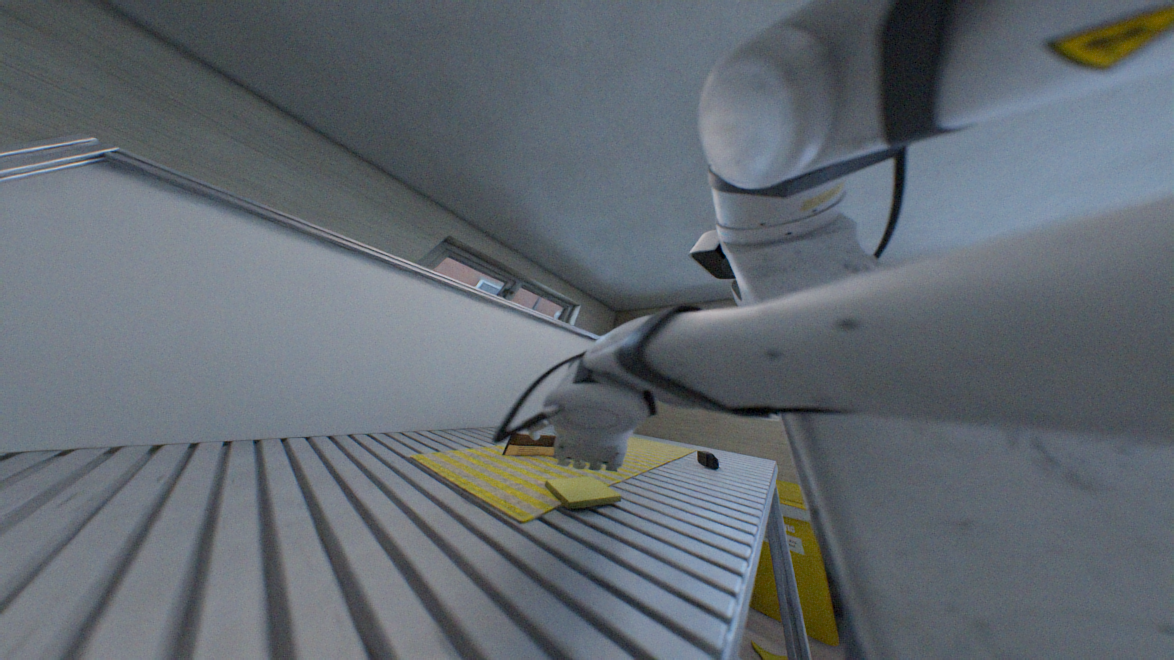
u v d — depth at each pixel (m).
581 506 0.284
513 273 1.690
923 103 0.092
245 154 0.798
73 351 0.326
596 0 0.570
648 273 1.802
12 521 0.192
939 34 0.075
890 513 0.100
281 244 0.494
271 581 0.160
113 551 0.164
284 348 0.468
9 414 0.292
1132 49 0.065
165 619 0.126
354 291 0.567
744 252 0.244
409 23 0.637
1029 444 0.097
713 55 0.642
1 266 0.305
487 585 0.169
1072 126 0.716
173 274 0.395
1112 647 0.069
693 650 0.136
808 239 0.220
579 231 1.403
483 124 0.870
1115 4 0.059
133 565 0.155
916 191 0.964
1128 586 0.073
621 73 0.696
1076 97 0.655
